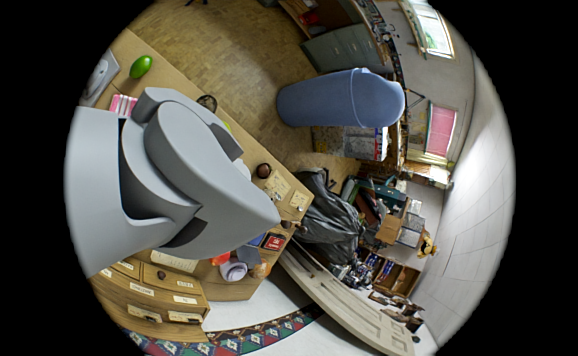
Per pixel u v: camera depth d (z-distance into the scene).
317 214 0.791
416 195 2.385
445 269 0.759
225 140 0.113
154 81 0.156
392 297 1.288
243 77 0.929
